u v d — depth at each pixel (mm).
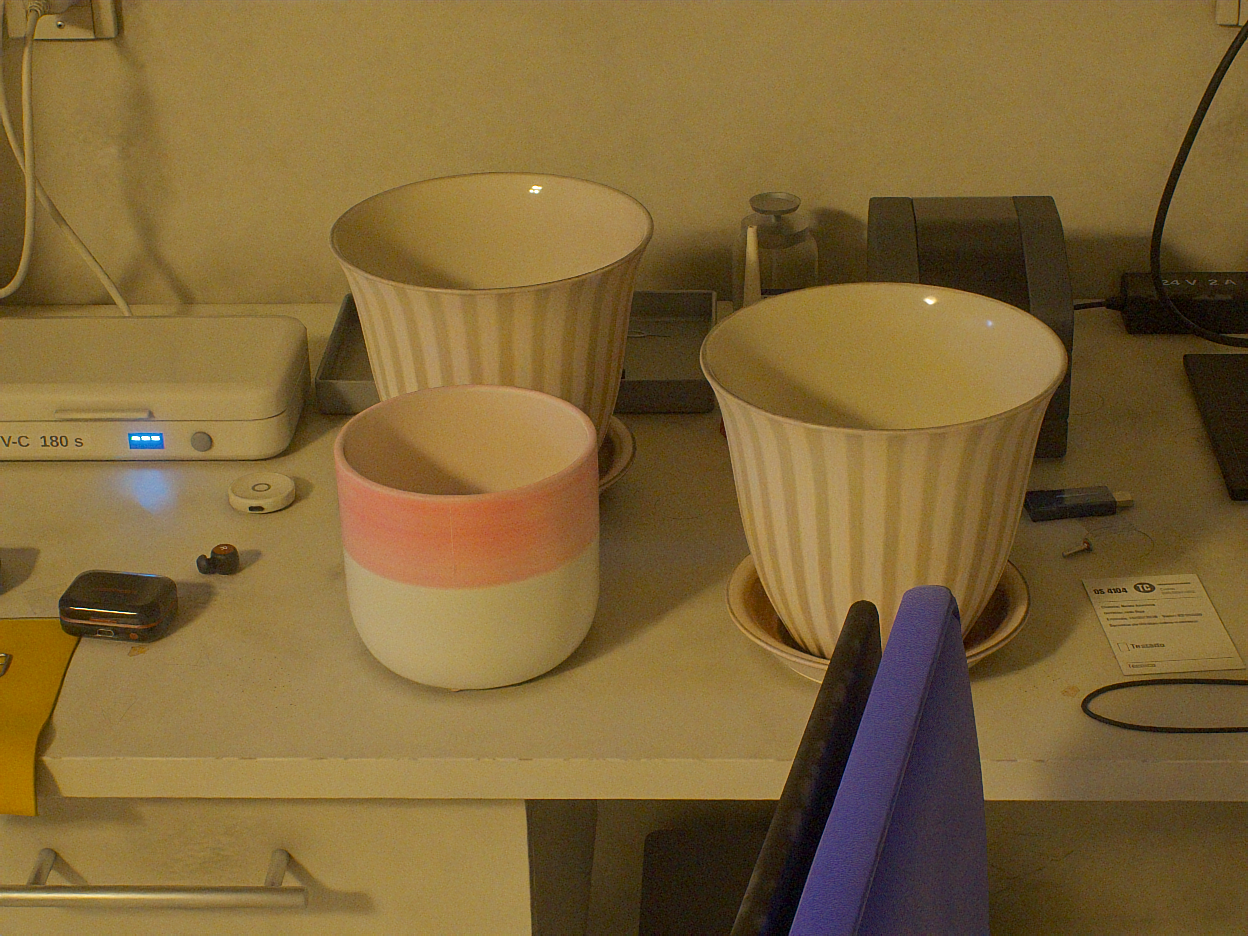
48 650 1451
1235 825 2054
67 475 1648
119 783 1361
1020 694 1387
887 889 977
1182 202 1827
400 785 1354
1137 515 1564
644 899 1947
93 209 1866
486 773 1348
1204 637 1433
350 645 1451
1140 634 1438
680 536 1555
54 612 1492
